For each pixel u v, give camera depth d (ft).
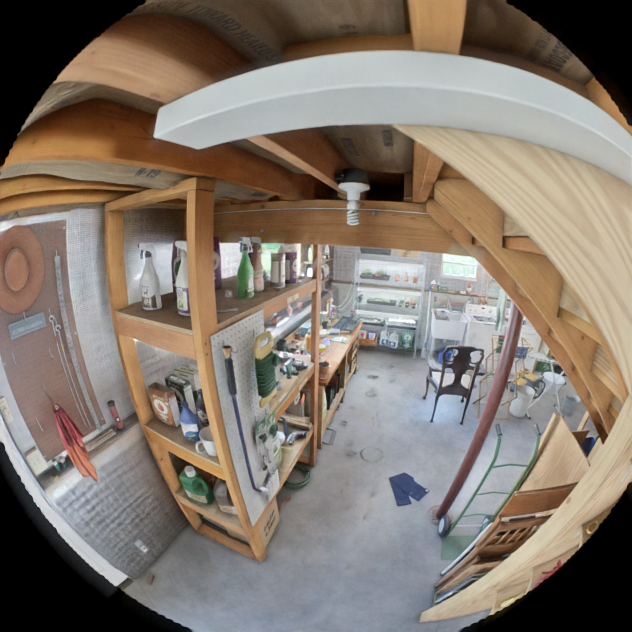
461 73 0.485
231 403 3.165
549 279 2.169
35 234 2.038
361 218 4.220
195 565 3.534
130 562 2.454
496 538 2.527
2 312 1.532
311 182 4.823
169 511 4.203
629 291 0.643
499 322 9.212
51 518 1.069
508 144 0.732
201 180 2.268
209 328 2.724
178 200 4.101
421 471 7.185
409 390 12.155
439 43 0.445
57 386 2.538
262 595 3.121
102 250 3.442
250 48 0.902
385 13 0.606
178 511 4.488
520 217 0.791
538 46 0.412
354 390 12.223
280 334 9.774
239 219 4.857
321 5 0.576
